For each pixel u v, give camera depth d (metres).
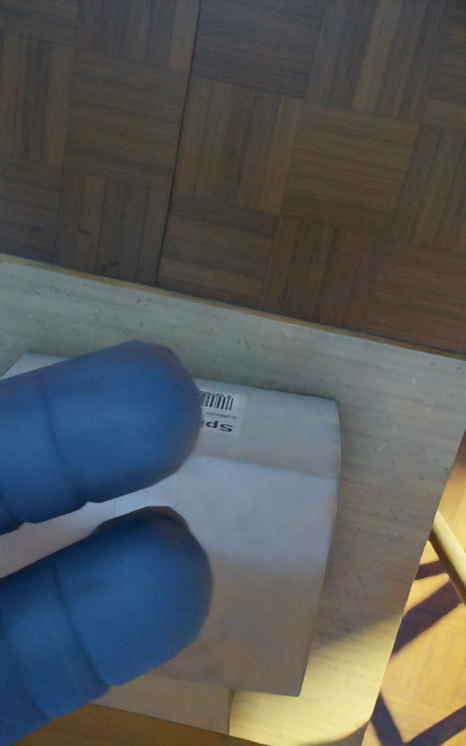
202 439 0.624
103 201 0.910
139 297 0.717
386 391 0.726
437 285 0.908
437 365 0.713
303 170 0.876
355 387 0.728
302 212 0.893
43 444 0.068
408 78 0.834
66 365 0.072
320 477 0.599
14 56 0.864
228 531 0.623
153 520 0.075
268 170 0.880
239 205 0.897
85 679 0.070
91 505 0.626
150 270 0.934
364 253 0.902
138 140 0.882
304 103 0.851
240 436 0.637
